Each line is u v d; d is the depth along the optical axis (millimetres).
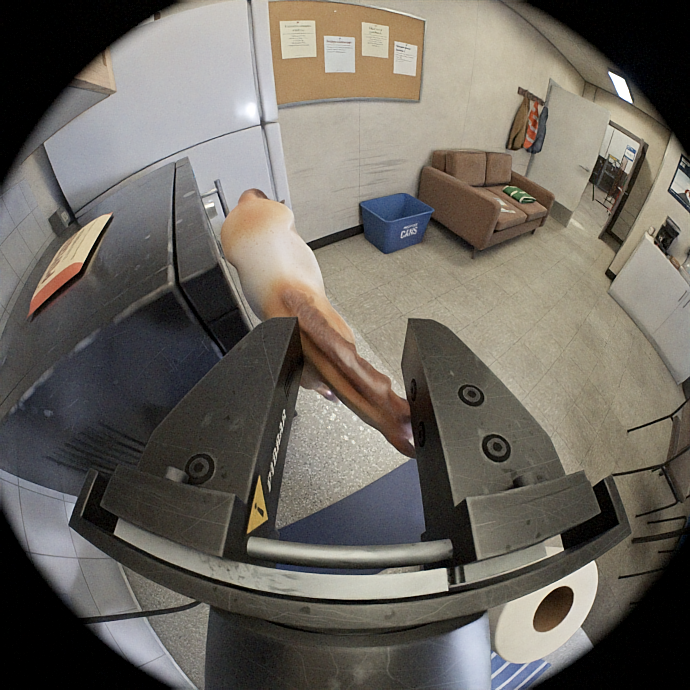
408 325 99
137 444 206
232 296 166
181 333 160
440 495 53
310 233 1948
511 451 54
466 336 1589
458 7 595
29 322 125
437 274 1920
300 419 389
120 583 176
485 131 1864
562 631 55
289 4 463
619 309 1796
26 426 89
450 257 2051
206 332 176
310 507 315
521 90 1468
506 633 70
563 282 1953
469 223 1817
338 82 1057
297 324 100
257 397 68
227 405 65
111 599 130
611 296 1902
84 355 113
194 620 186
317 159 1479
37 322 123
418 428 79
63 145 217
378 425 92
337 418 390
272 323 96
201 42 253
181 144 485
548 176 2494
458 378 74
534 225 2166
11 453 76
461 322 1653
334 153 1500
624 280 1646
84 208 404
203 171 593
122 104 270
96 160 337
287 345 86
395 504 313
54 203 312
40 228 259
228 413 63
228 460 52
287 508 313
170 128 426
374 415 90
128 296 127
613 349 1513
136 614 94
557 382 1379
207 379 73
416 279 1882
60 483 149
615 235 2781
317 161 1492
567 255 2245
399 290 1814
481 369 77
